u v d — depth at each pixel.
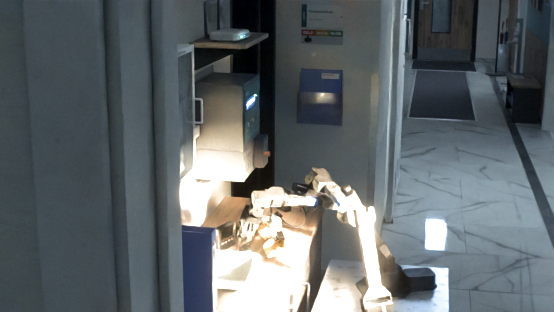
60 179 0.682
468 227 5.855
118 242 0.701
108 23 0.652
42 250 0.703
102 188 0.676
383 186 5.675
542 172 7.280
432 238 5.635
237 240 3.103
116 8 0.648
